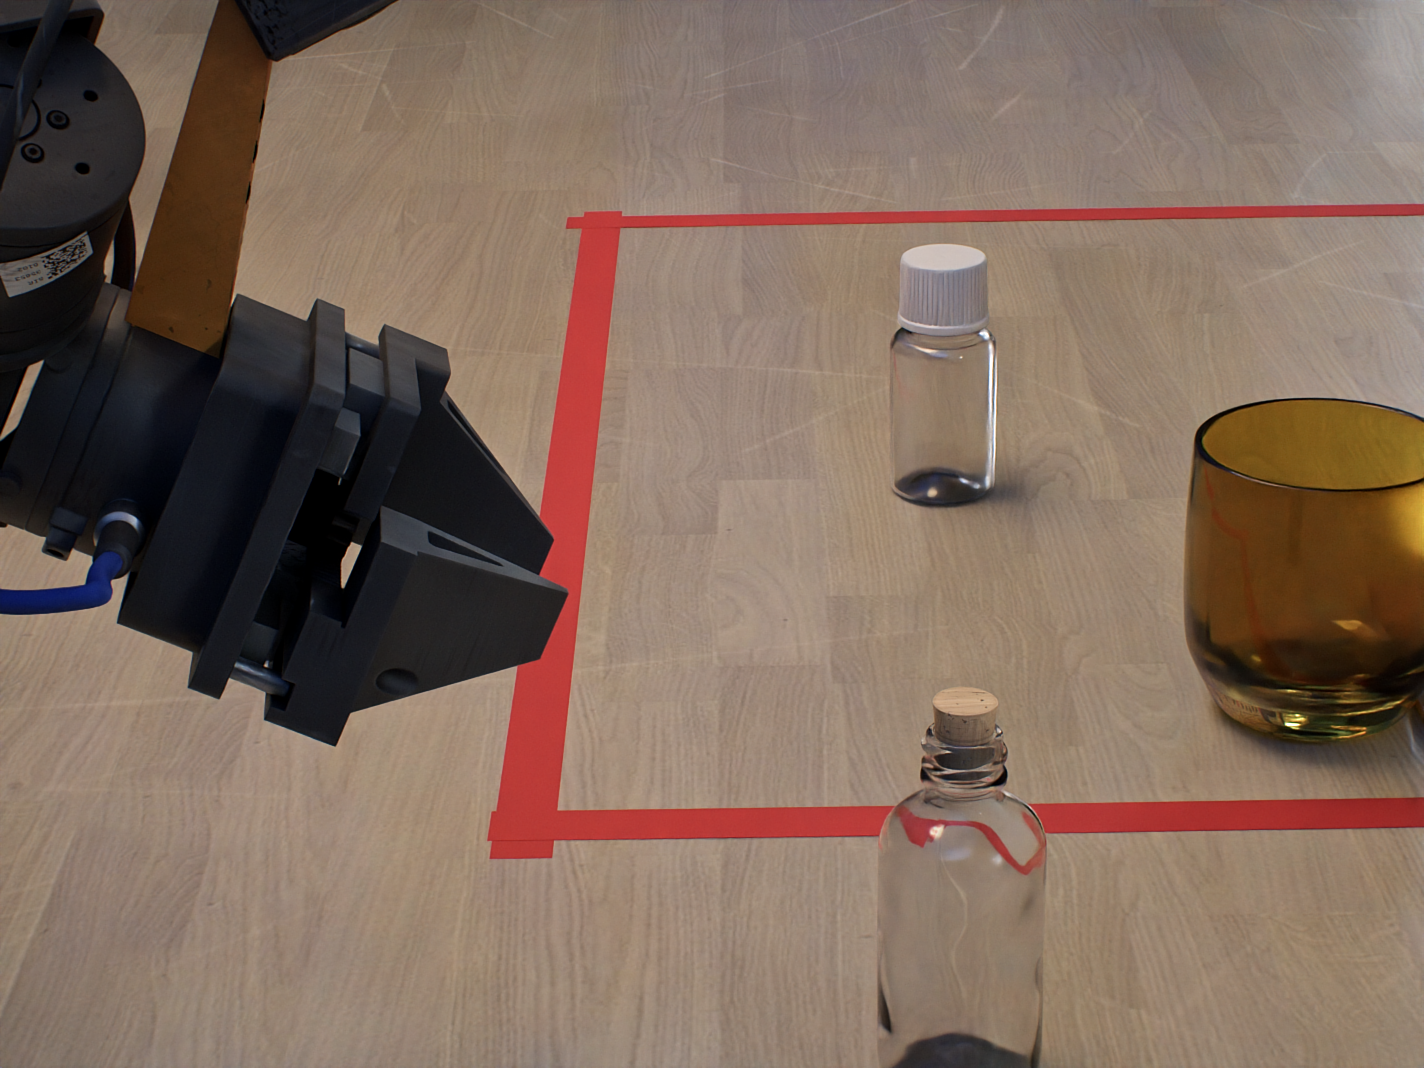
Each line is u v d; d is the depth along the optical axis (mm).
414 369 692
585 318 1282
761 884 842
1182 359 1221
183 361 659
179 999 792
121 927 827
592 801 888
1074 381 1201
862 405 1181
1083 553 1046
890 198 1431
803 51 1691
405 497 712
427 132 1554
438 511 713
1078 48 1685
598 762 911
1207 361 1219
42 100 612
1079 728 924
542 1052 766
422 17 1784
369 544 656
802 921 823
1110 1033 768
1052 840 861
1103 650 975
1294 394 1183
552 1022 779
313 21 632
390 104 1606
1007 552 1048
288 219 1421
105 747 926
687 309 1290
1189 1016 775
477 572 655
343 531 681
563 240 1382
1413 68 1633
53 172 603
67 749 926
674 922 824
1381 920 816
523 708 945
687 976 798
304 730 645
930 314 1062
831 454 1135
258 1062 764
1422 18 1735
